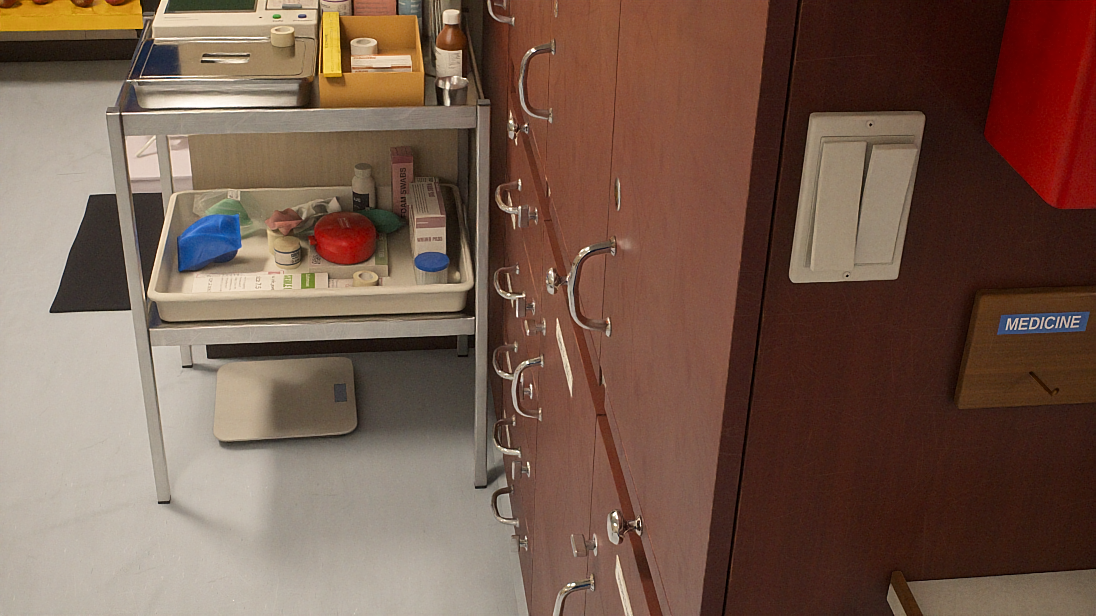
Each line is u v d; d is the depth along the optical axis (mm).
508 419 2520
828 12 864
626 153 1350
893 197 911
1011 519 1094
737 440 1023
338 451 2947
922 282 972
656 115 1204
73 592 2549
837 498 1061
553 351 1953
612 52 1406
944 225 951
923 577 1113
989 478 1069
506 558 2671
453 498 2824
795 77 883
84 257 3619
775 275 955
